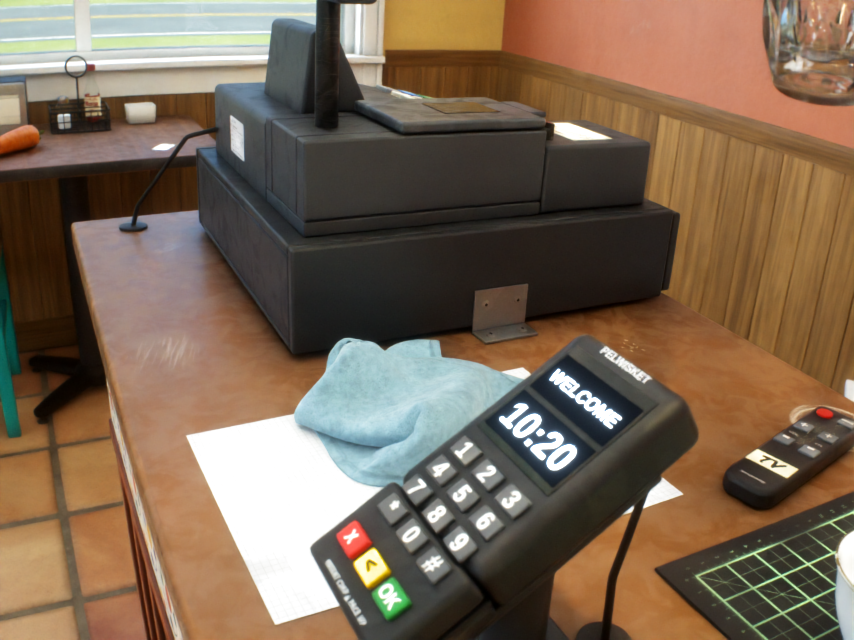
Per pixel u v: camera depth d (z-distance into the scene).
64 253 2.622
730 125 2.165
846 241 1.902
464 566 0.348
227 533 0.531
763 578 0.521
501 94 3.148
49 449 2.182
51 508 1.951
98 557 1.811
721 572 0.525
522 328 0.844
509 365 0.779
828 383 2.002
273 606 0.474
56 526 1.893
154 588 0.880
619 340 0.847
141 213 2.699
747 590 0.510
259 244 0.807
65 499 1.994
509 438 0.383
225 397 0.689
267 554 0.515
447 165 0.786
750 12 2.053
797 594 0.508
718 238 2.268
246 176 0.902
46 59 2.423
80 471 2.099
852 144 1.851
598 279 0.893
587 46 2.656
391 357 0.715
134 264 0.945
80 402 2.410
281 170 0.780
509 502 0.355
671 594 0.508
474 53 3.057
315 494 0.577
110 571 1.774
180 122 2.488
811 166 1.960
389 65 2.920
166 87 2.579
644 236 0.901
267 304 0.809
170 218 1.105
